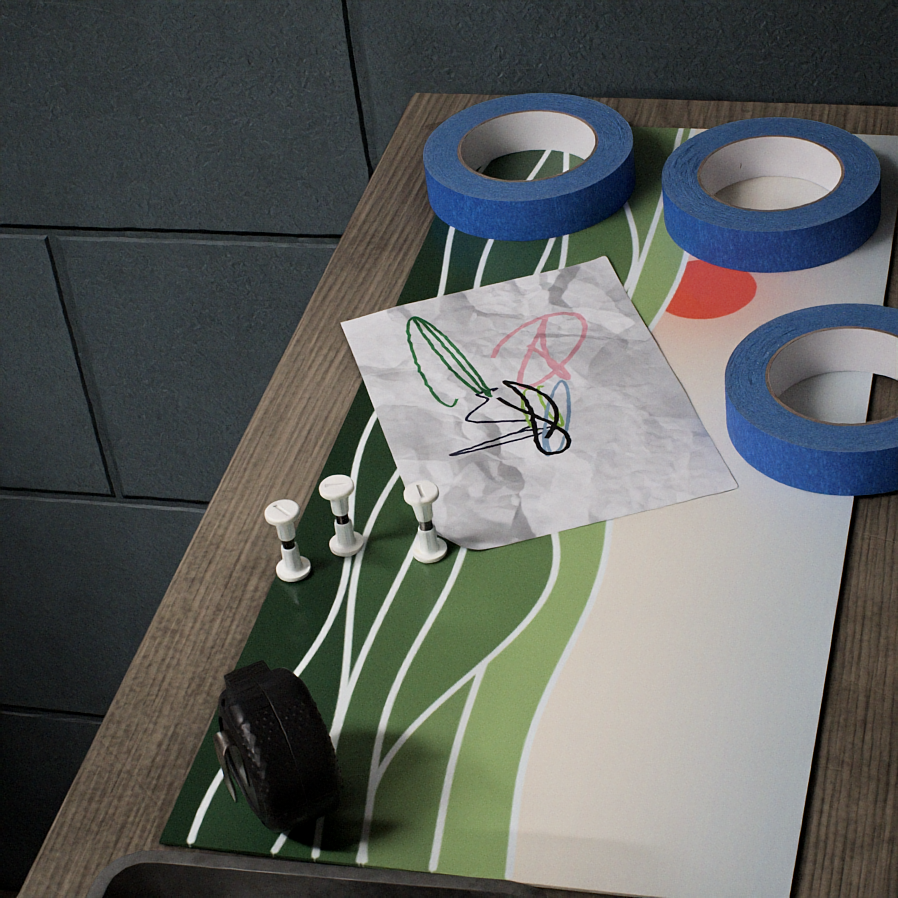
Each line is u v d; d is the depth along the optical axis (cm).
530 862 88.4
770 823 88.6
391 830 90.5
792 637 96.9
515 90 143.6
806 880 86.5
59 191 157.3
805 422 104.4
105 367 166.6
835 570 100.0
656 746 92.7
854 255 119.5
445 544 103.8
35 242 160.7
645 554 102.2
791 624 97.5
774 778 90.5
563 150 130.9
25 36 149.8
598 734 93.6
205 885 85.6
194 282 159.6
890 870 86.4
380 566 103.5
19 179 157.5
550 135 130.7
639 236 123.1
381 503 107.2
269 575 104.3
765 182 126.1
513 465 108.3
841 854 87.3
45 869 91.1
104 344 165.2
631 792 90.8
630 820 89.6
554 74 142.2
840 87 137.9
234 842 90.9
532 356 115.2
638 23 138.5
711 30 137.6
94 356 166.2
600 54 140.5
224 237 156.4
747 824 88.7
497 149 131.0
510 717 94.9
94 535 178.0
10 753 197.7
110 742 96.6
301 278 157.1
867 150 122.8
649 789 90.8
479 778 92.3
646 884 86.9
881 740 91.9
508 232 123.7
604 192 123.8
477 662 97.8
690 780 90.9
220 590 103.8
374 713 96.0
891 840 87.6
